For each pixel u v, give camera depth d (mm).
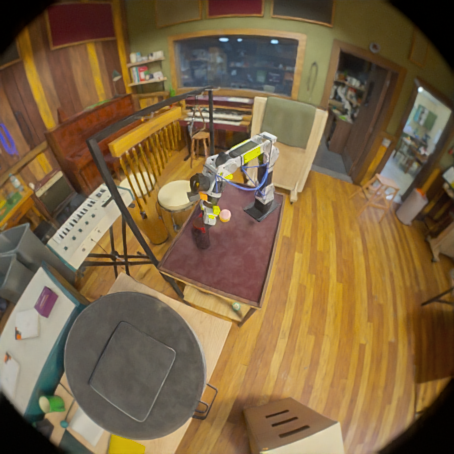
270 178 798
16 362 291
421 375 625
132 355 423
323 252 1722
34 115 1182
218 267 780
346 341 1106
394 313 1173
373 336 1079
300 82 1832
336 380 897
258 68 4858
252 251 834
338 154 3316
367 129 2013
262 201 937
